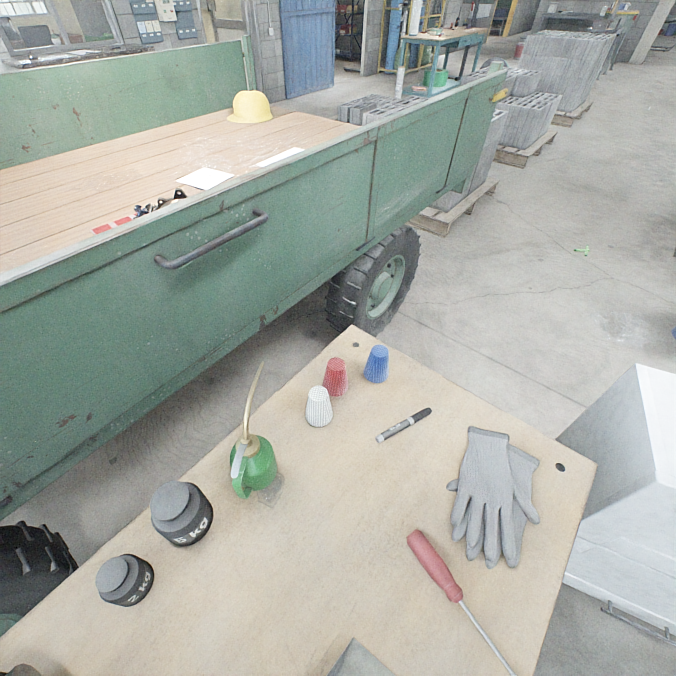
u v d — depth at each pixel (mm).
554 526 578
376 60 7219
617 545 916
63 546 1057
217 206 661
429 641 481
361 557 551
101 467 1517
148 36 4069
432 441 685
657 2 7233
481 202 3220
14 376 533
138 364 702
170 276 661
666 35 11061
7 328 495
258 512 598
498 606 506
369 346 862
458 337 2033
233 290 810
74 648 480
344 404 747
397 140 1043
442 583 507
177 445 1584
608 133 4539
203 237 677
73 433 662
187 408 1719
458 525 567
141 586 497
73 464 732
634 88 6239
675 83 6475
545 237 2785
